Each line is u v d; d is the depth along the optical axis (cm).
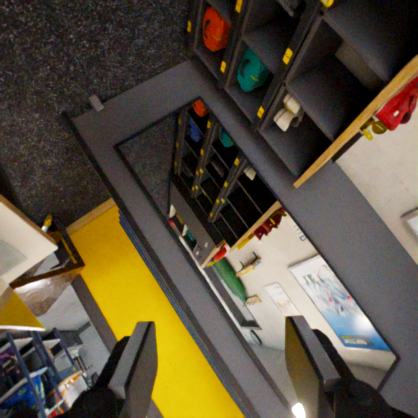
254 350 110.1
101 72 131.6
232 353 109.9
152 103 144.4
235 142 143.0
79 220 226.5
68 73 119.0
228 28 130.4
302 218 136.2
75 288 224.3
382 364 116.5
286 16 123.9
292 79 108.1
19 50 97.4
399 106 86.9
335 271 127.8
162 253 118.6
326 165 149.9
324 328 117.8
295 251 127.8
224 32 132.2
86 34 110.7
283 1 94.7
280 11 119.1
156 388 196.4
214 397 200.7
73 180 182.0
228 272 119.1
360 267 132.5
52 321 407.3
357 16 83.9
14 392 310.0
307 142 138.0
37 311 187.7
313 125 142.5
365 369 114.6
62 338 472.5
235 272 119.6
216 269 118.6
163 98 146.7
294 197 139.6
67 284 189.4
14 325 44.3
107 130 134.4
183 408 194.8
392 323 125.5
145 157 131.1
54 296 189.2
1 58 95.8
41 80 112.1
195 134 140.4
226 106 152.1
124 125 137.0
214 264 119.2
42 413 288.7
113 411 6.6
